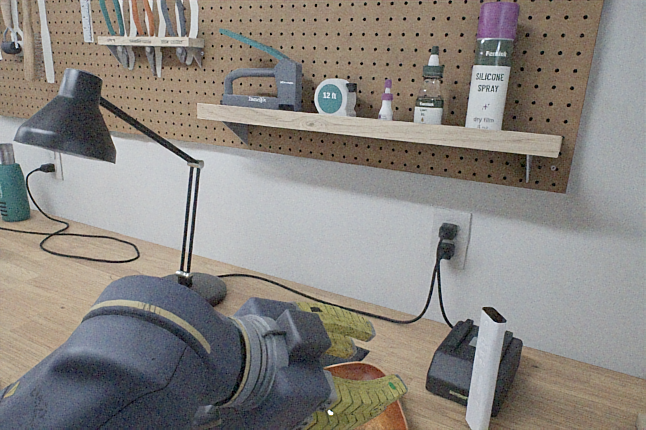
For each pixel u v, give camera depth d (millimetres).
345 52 875
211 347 294
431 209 892
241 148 1043
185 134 1111
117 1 1049
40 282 1008
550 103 736
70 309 905
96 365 251
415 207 906
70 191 1412
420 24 800
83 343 255
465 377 686
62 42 1238
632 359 789
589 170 752
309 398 337
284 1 909
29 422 263
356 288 1014
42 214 1452
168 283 292
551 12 707
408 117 848
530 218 812
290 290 1019
